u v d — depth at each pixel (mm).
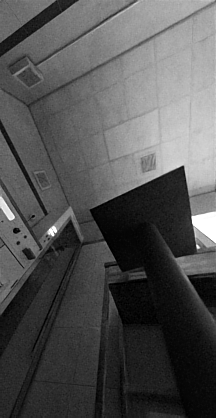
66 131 2301
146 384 707
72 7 1105
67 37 1330
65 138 2356
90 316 1126
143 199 557
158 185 522
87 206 2967
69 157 2504
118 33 1480
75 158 2501
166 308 278
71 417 689
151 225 577
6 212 717
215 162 2274
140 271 780
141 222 611
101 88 1977
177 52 1723
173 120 2064
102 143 2328
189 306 258
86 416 677
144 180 2553
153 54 1755
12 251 705
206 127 2057
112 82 1932
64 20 1177
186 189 517
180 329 235
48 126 2293
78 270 1701
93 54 1640
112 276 813
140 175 2517
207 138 2125
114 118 2136
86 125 2225
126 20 1368
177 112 2012
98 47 1567
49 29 1205
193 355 202
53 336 1076
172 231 616
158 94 1936
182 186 513
